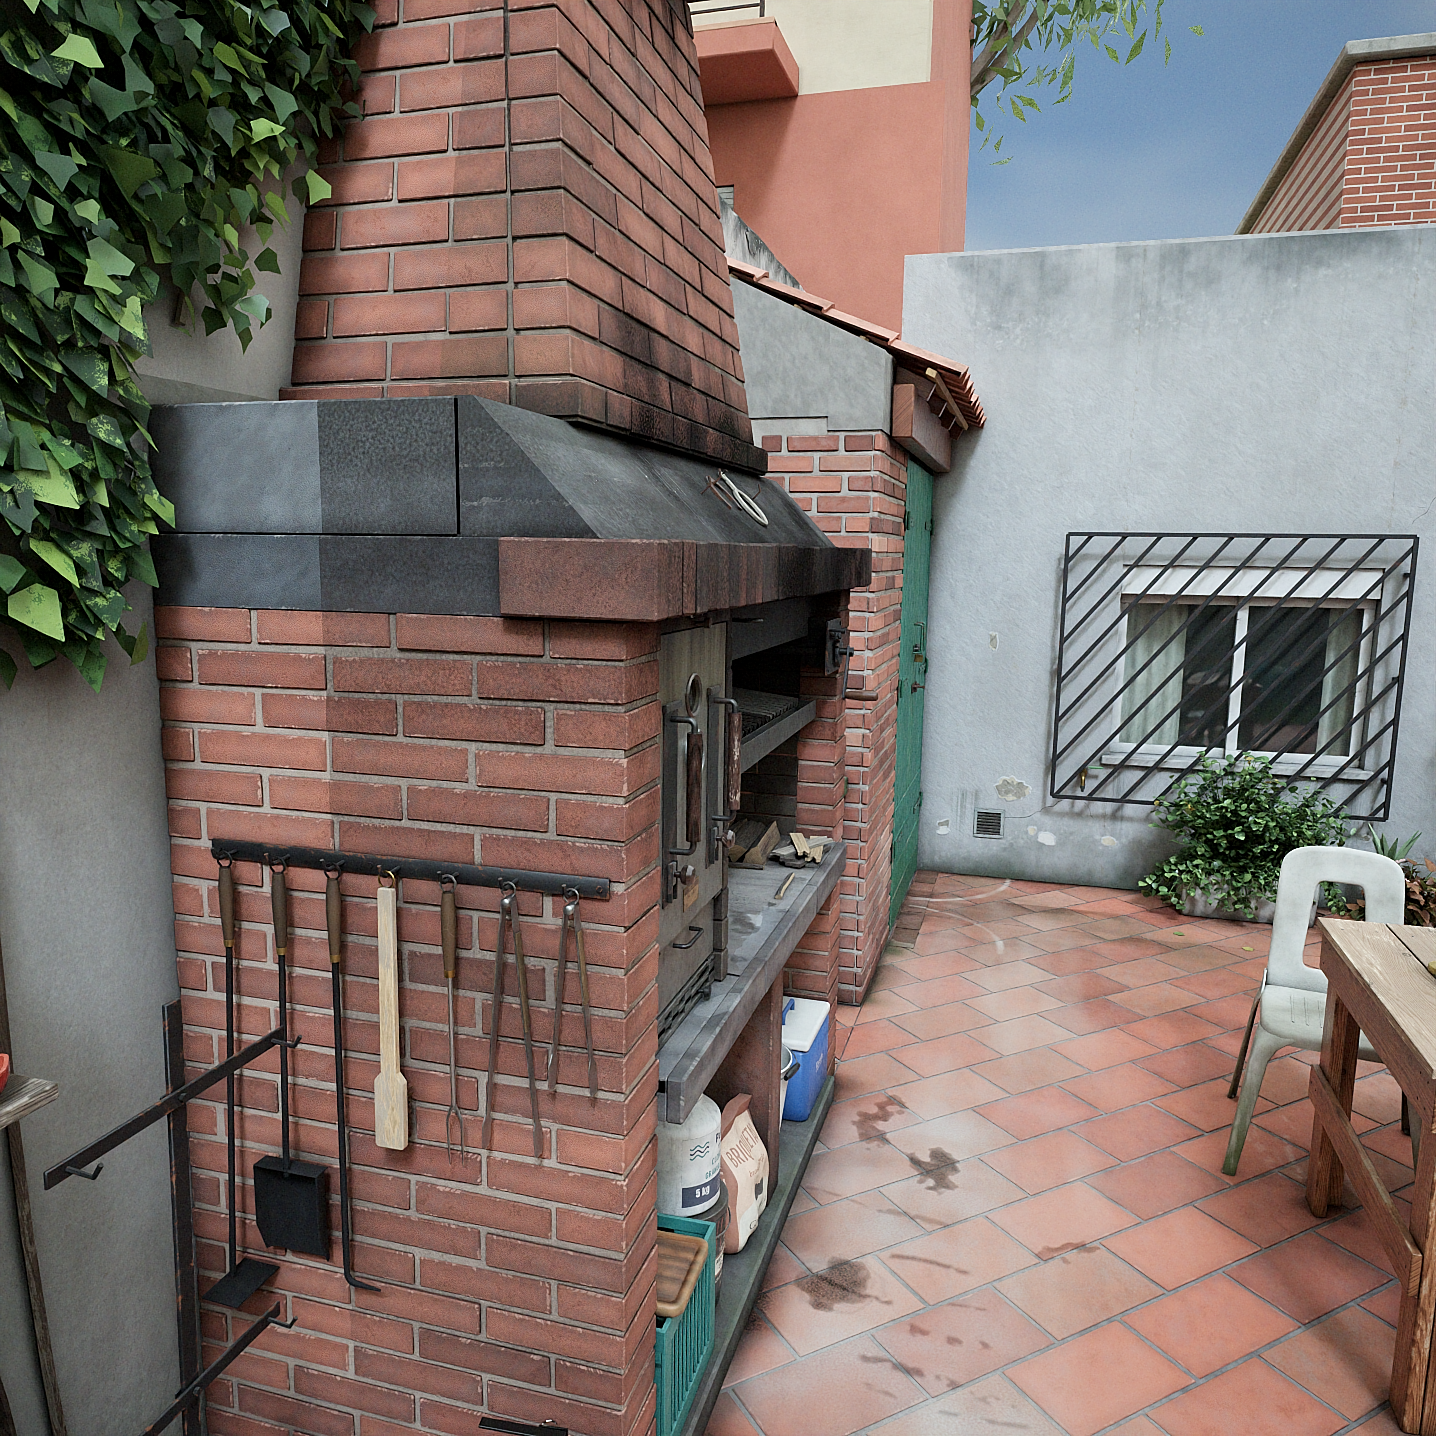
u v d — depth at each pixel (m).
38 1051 1.690
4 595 1.518
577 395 1.951
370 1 2.146
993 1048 3.975
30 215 1.514
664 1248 2.179
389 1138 1.805
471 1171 1.839
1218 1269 2.760
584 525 1.629
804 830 3.492
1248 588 5.551
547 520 1.644
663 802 1.878
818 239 8.506
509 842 1.730
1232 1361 2.442
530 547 1.610
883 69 8.199
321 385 2.140
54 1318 1.746
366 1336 1.953
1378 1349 2.483
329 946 1.804
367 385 2.072
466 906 1.767
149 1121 1.482
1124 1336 2.514
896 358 4.483
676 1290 2.057
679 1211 2.375
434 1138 1.852
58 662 1.684
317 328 2.142
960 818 6.108
